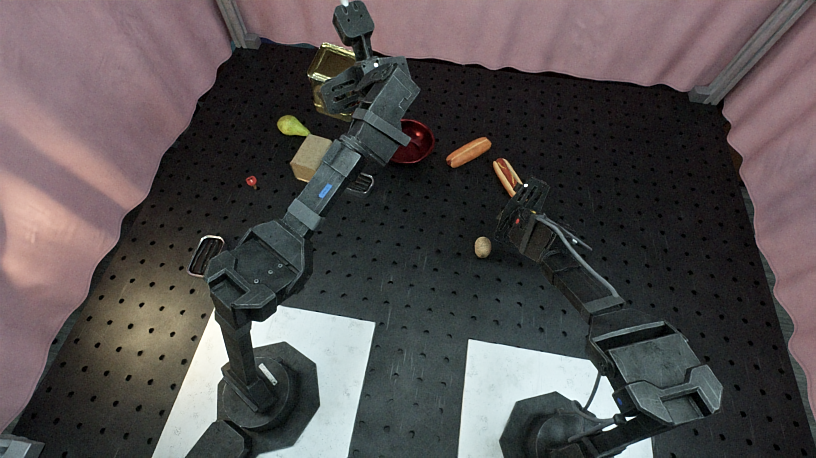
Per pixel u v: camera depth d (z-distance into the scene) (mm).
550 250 598
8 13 680
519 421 768
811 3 927
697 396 399
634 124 1174
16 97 704
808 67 919
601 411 785
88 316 891
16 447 734
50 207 801
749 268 949
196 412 783
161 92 1043
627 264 955
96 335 870
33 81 729
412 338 868
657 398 392
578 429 697
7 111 701
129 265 951
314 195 504
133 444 768
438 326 881
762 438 774
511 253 968
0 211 721
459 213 1023
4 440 727
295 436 755
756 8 1001
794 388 819
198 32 1171
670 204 1038
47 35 751
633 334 458
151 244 985
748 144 1091
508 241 816
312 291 920
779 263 928
